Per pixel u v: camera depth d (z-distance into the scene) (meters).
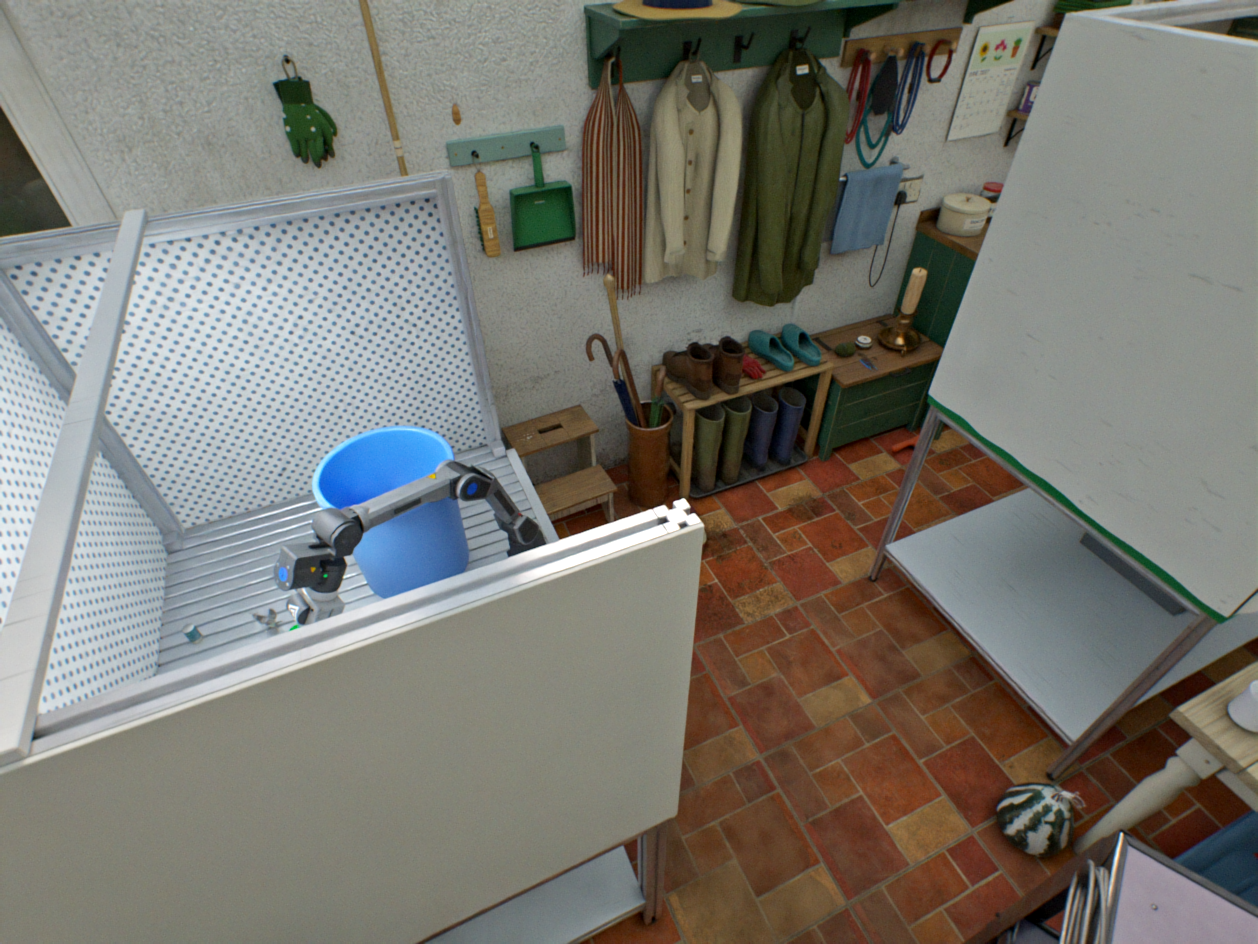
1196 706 1.411
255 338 1.573
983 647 2.140
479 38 1.834
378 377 1.766
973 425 1.890
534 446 2.589
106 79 1.575
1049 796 1.796
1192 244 1.273
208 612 1.605
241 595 1.642
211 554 1.740
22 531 1.164
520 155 2.054
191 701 0.560
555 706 0.809
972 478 3.036
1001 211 1.622
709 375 2.550
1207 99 1.191
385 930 1.023
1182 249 1.290
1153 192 1.312
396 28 1.744
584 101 2.051
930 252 2.936
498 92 1.937
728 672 2.328
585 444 2.793
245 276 1.480
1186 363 1.342
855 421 3.049
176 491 1.731
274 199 1.399
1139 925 0.876
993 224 1.652
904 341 2.994
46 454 1.317
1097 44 1.323
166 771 0.594
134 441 1.606
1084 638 2.150
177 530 1.757
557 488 2.703
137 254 1.190
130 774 0.578
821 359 2.834
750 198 2.379
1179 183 1.266
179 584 1.680
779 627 2.462
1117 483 1.545
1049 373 1.631
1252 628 2.170
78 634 1.233
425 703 0.693
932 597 2.298
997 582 2.320
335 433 1.817
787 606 2.529
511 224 2.198
